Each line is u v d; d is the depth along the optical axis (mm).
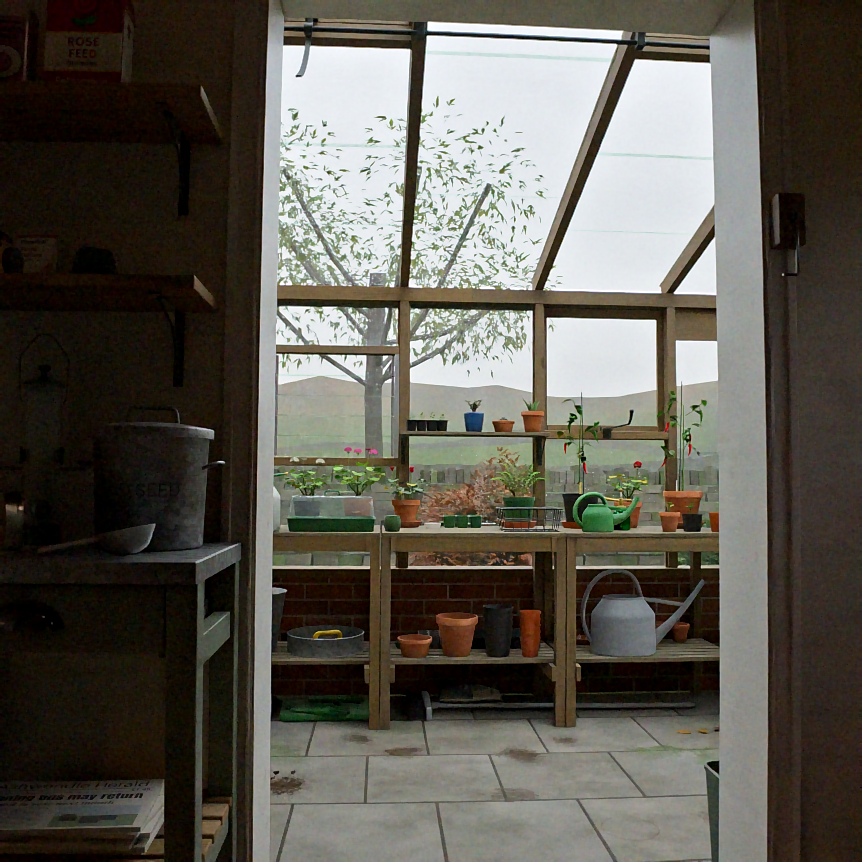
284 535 3326
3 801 1246
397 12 1743
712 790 1972
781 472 1545
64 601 1121
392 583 3880
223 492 1474
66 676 1457
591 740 3185
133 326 1498
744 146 1643
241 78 1518
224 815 1337
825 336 1577
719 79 1766
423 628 3877
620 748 3087
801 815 1525
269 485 1647
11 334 1483
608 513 3453
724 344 1742
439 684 3868
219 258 1514
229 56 1536
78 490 1476
